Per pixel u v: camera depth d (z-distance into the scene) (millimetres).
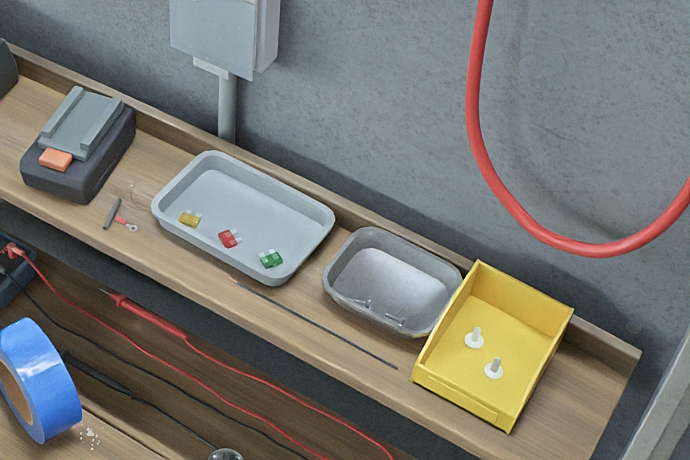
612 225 930
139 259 1095
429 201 1062
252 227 1107
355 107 1042
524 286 986
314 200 1094
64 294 1423
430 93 970
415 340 1018
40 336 1222
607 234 940
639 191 885
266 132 1146
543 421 957
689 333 814
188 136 1158
